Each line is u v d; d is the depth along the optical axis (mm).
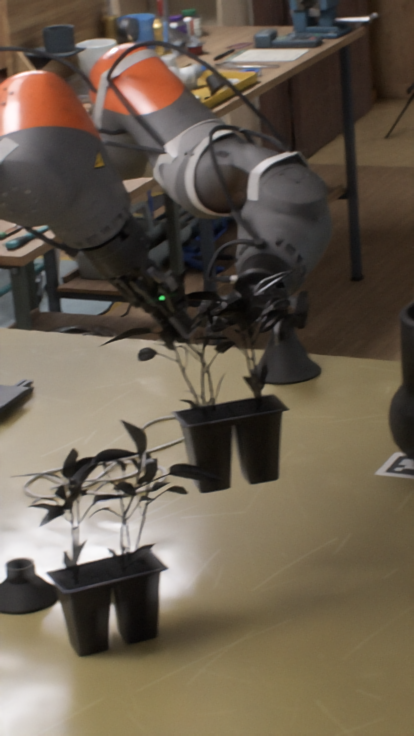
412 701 2216
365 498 2756
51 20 5358
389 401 3101
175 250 5015
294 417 3069
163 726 2208
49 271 5402
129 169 3054
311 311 5981
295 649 2355
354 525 2674
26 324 4332
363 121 8314
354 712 2204
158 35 5520
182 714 2230
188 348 3417
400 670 2286
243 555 2613
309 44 5746
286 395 3163
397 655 2320
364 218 6904
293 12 5907
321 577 2532
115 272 2322
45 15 5326
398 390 2856
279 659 2335
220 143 2842
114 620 2464
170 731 2197
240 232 2748
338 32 5875
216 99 5109
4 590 2519
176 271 5034
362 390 3157
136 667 2344
